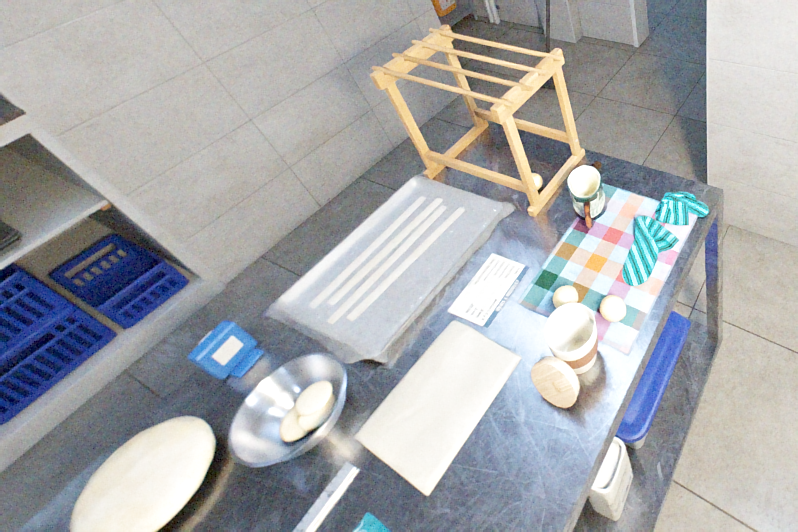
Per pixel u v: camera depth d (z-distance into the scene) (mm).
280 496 870
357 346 1031
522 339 1011
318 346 1056
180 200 2081
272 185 2360
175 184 2054
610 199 1256
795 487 1531
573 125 1303
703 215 1186
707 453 1609
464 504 827
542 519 801
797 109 1683
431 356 997
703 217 1186
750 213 2118
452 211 1281
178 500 856
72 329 1937
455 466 866
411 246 1213
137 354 2081
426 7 2847
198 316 2198
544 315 1043
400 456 882
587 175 1218
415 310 1060
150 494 856
